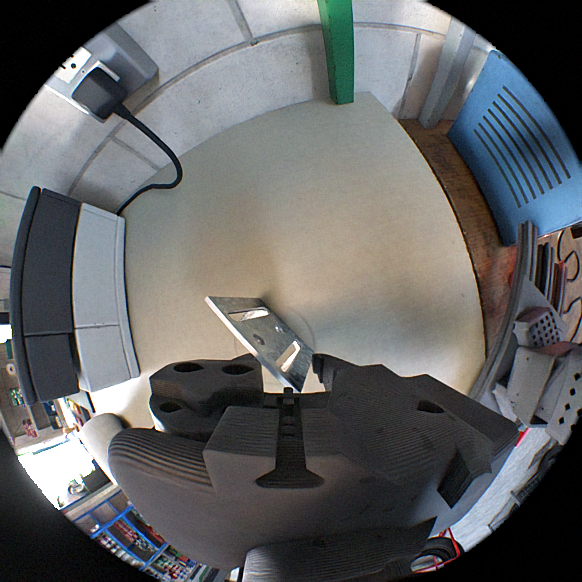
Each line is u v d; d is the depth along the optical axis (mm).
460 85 97
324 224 153
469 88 94
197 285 177
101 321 156
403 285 136
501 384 78
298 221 158
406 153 138
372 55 97
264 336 101
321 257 152
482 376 106
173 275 186
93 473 973
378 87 147
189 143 198
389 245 140
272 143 170
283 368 151
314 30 70
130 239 213
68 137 77
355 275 145
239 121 189
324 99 160
